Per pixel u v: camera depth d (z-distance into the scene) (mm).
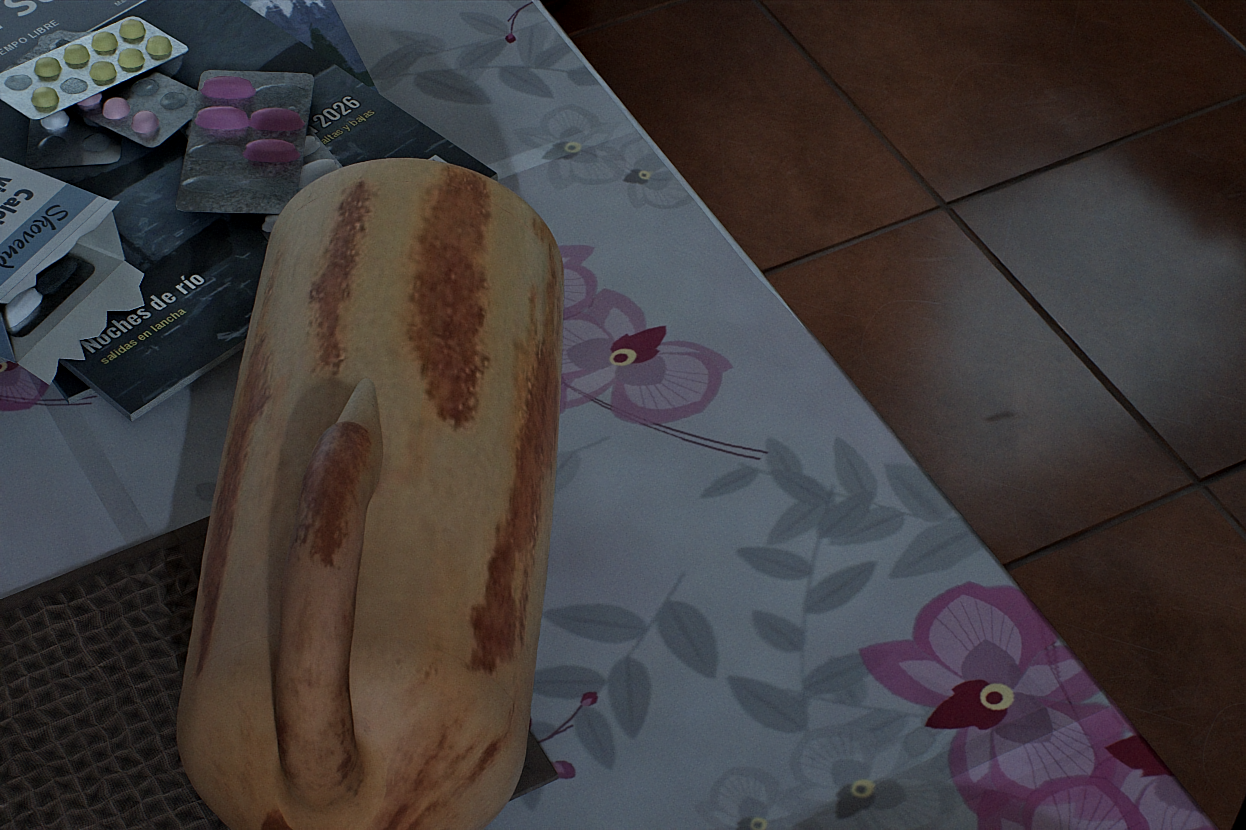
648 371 1006
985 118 2282
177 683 895
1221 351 2071
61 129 1095
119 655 904
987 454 1991
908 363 2062
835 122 2278
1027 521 1942
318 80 1119
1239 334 2084
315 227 893
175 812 856
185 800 860
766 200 2204
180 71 1124
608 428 985
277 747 761
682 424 986
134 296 1019
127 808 858
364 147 1087
